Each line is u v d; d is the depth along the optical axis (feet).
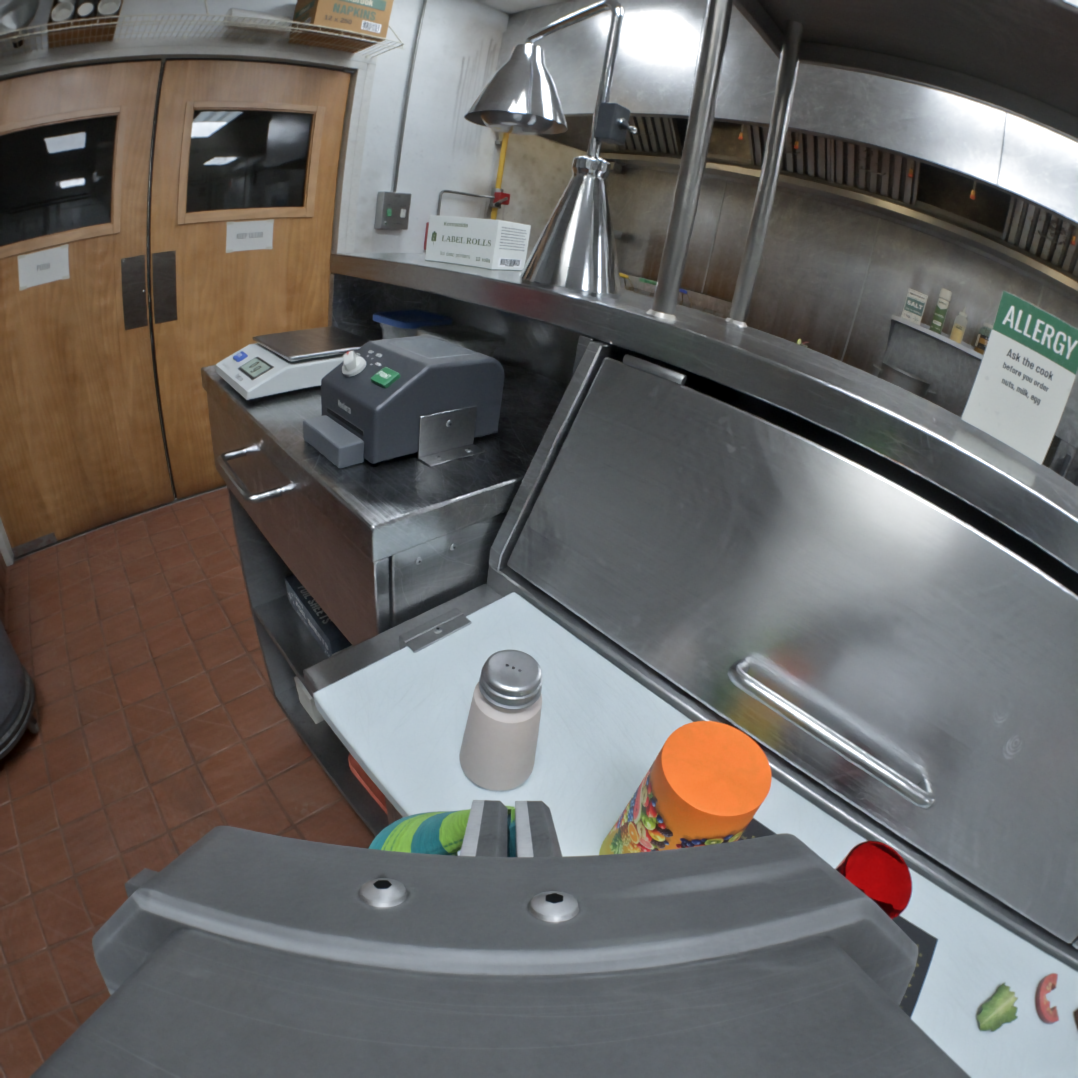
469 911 0.167
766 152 1.688
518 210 9.305
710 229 9.095
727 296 9.433
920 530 1.123
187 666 4.780
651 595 1.557
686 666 1.475
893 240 6.722
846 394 1.222
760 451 1.394
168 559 6.134
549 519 1.784
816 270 7.975
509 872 0.200
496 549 1.867
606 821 1.132
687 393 1.530
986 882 0.861
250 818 3.615
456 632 1.613
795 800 1.213
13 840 2.492
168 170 4.653
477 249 2.390
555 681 1.503
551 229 1.824
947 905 0.883
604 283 1.870
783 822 1.152
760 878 0.181
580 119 8.862
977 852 0.903
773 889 0.170
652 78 5.411
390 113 6.367
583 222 1.769
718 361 1.461
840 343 8.186
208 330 6.425
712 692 1.423
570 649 1.626
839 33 1.224
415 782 1.150
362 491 1.604
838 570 1.249
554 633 1.678
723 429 1.460
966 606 1.034
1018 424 1.192
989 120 2.838
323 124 5.828
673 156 8.562
